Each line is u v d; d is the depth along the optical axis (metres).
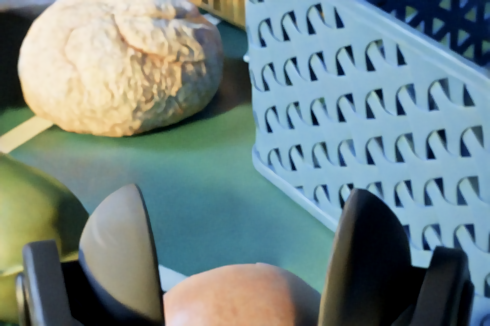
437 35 0.642
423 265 0.499
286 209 0.567
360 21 0.481
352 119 0.508
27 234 0.461
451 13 0.642
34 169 0.486
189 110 0.629
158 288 0.227
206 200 0.573
